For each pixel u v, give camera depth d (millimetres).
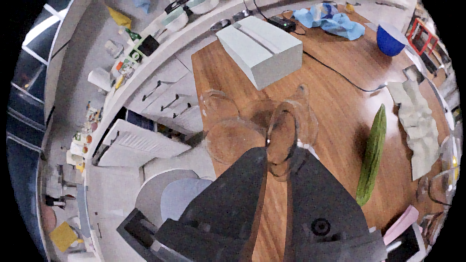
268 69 227
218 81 330
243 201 54
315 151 197
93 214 529
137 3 371
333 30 213
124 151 829
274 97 256
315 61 242
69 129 764
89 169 692
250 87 286
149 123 797
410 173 80
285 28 281
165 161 1317
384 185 115
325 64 227
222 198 58
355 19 216
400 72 122
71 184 553
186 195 533
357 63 195
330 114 202
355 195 141
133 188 1143
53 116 464
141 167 1443
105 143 578
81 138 719
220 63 353
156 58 418
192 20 404
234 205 53
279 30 216
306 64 249
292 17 303
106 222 613
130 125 574
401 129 115
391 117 135
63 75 358
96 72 548
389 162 121
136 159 1093
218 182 69
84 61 462
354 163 160
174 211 531
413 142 86
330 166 178
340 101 198
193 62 414
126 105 561
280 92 254
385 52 144
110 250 456
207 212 51
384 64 154
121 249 566
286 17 329
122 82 490
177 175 561
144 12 485
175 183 577
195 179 544
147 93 570
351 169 159
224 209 52
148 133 697
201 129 1096
